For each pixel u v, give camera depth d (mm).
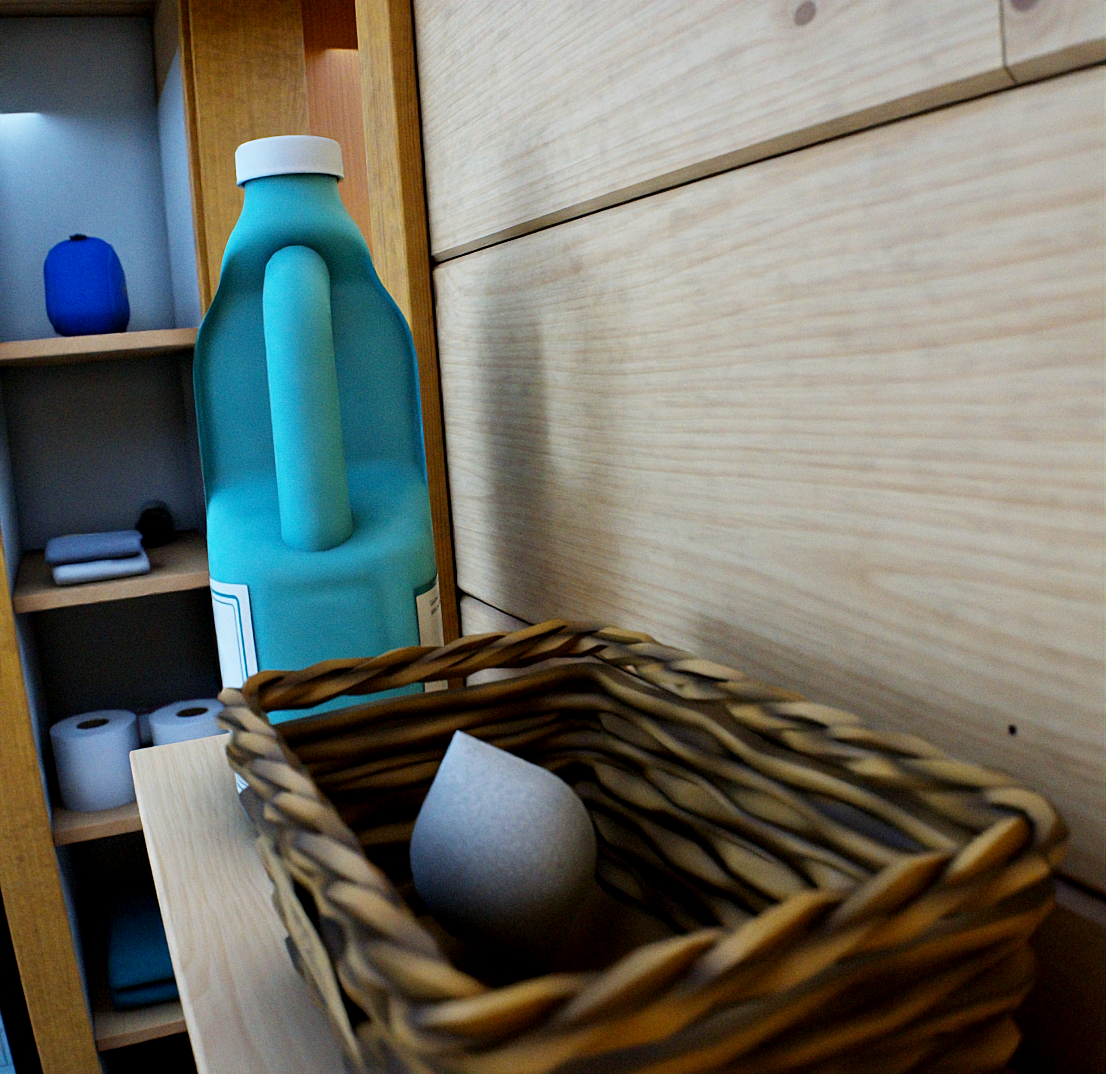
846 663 283
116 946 1427
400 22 514
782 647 309
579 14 367
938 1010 175
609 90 356
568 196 394
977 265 224
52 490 1610
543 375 434
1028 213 210
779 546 304
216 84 1195
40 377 1582
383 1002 165
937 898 164
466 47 463
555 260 410
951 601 245
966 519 238
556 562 446
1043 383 213
